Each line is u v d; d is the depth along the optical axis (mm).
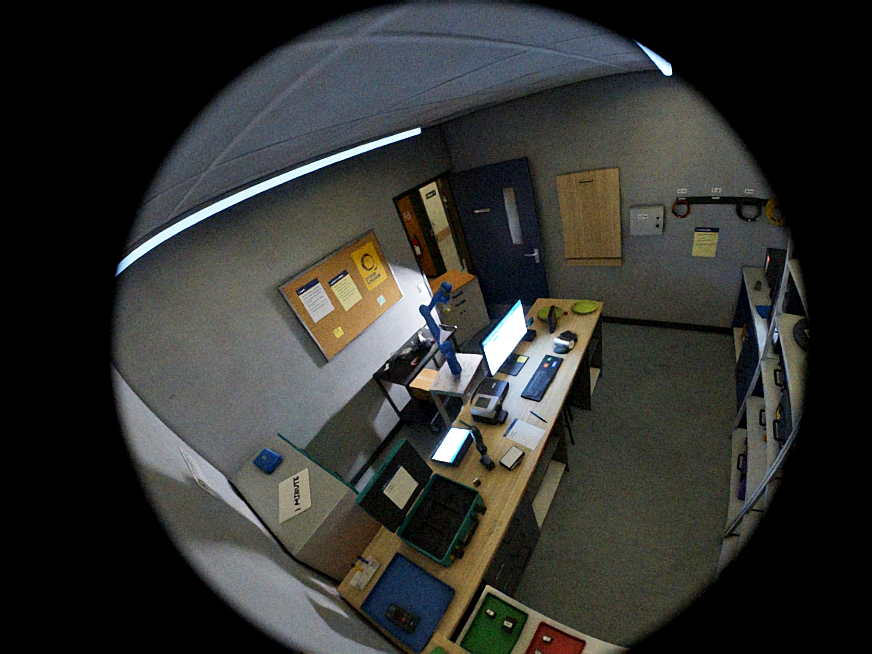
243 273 1927
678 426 2424
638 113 2264
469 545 1381
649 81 2049
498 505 1498
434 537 1410
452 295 3924
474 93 1280
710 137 2066
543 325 2556
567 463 2360
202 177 666
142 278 1445
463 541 1352
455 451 1753
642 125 2309
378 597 1284
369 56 369
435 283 4261
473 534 1418
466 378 2579
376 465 3053
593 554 1911
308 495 1641
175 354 1652
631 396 2812
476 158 3295
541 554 2014
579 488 2304
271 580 879
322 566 1504
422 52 434
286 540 1447
